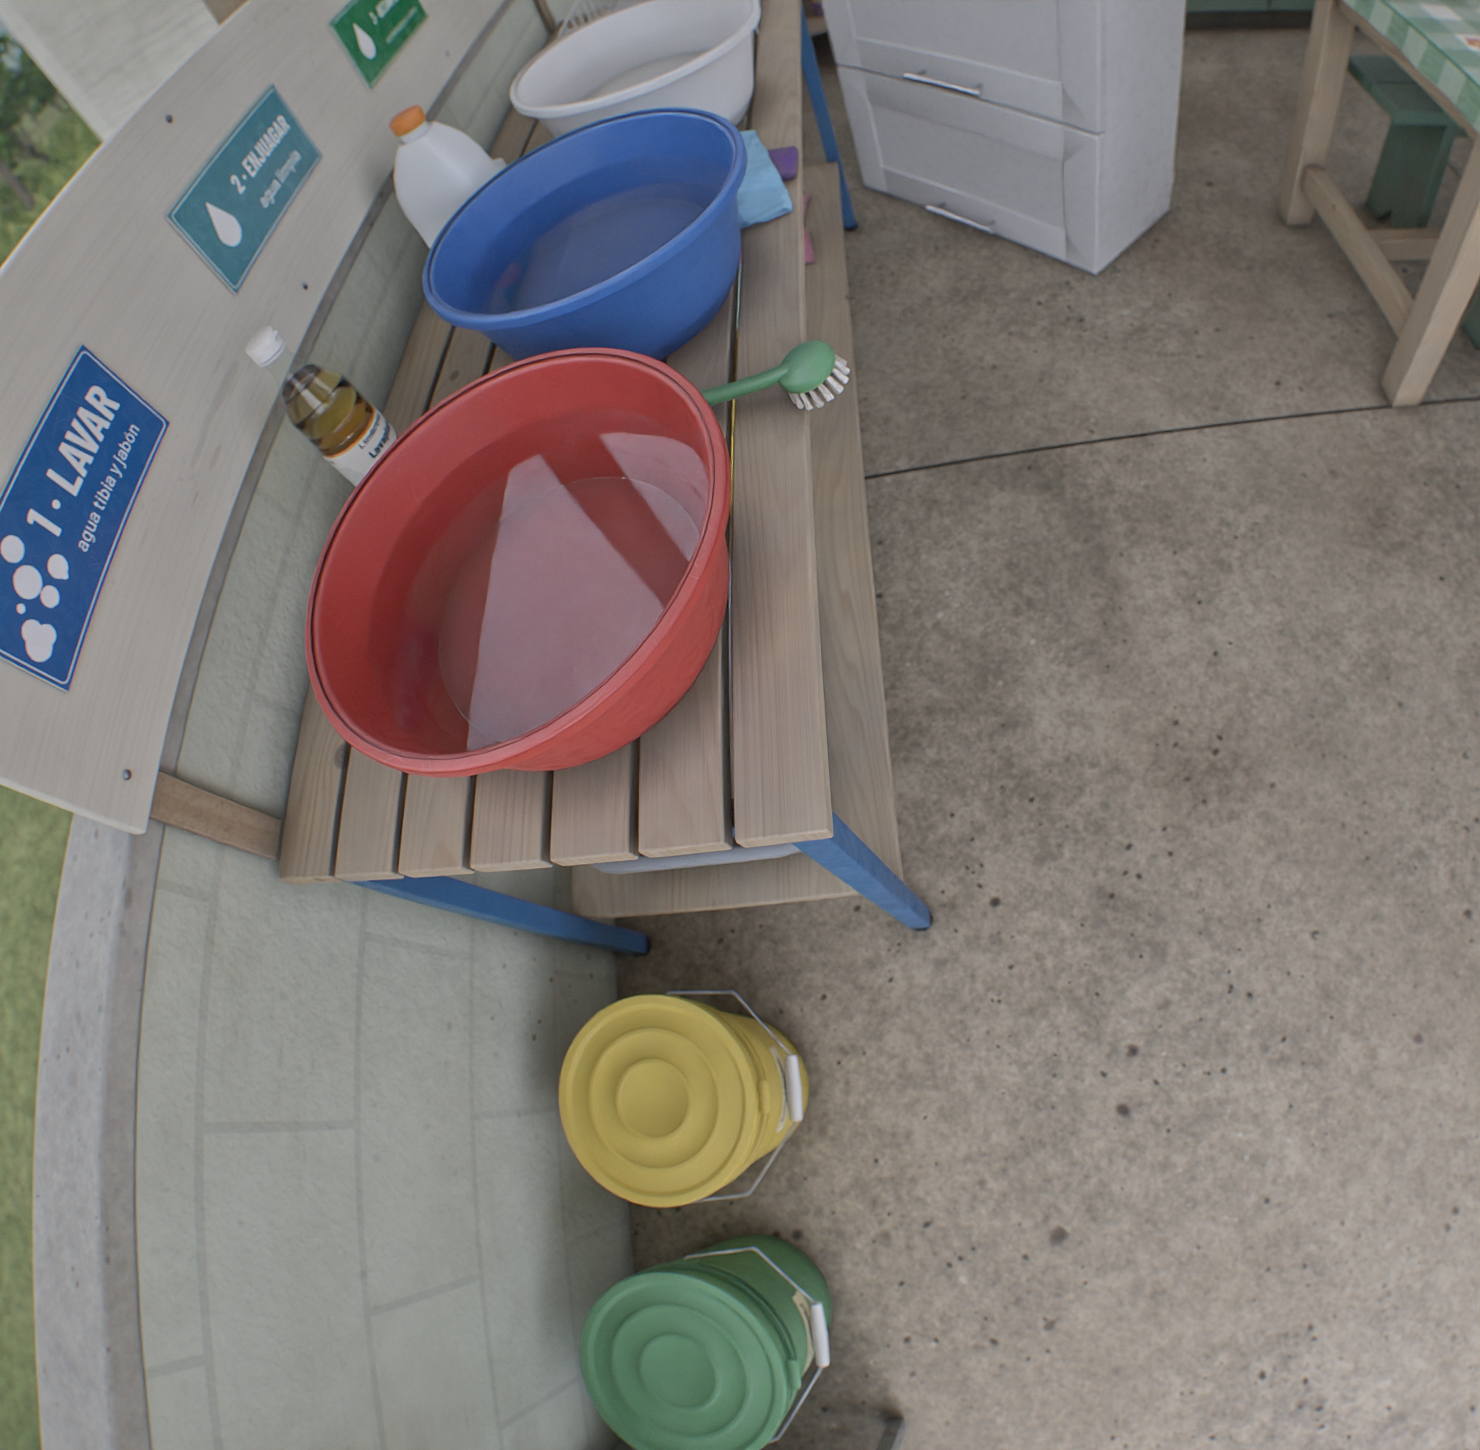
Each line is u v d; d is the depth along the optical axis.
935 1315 0.997
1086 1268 1.003
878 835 1.107
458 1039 0.846
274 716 0.670
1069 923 1.231
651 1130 0.881
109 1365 0.300
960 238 1.942
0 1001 1.372
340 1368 0.499
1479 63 0.932
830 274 1.615
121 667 0.475
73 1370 0.294
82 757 0.428
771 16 1.211
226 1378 0.386
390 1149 0.680
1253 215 1.871
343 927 0.709
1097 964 1.198
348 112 0.760
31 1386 0.911
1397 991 1.107
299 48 0.656
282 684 0.687
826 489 1.367
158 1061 0.452
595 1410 0.831
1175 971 1.176
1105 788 1.314
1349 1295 0.921
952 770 1.361
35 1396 0.901
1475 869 1.163
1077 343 1.733
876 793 1.132
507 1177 0.853
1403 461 1.504
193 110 0.522
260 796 0.635
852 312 1.866
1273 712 1.328
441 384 0.871
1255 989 1.146
